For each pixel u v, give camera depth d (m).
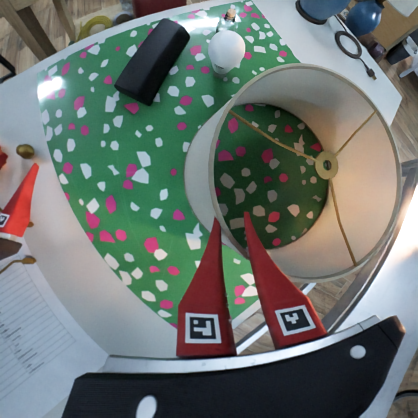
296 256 0.169
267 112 0.352
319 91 0.268
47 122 0.099
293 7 0.581
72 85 0.155
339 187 0.296
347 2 0.523
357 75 0.574
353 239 0.165
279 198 0.275
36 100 0.091
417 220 0.353
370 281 0.220
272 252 0.196
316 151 0.363
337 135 0.317
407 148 1.728
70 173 0.102
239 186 0.254
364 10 0.807
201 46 0.342
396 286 0.219
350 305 0.178
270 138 0.148
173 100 0.264
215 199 0.093
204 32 0.361
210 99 0.303
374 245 0.133
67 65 0.156
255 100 0.324
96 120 0.169
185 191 0.203
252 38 0.425
